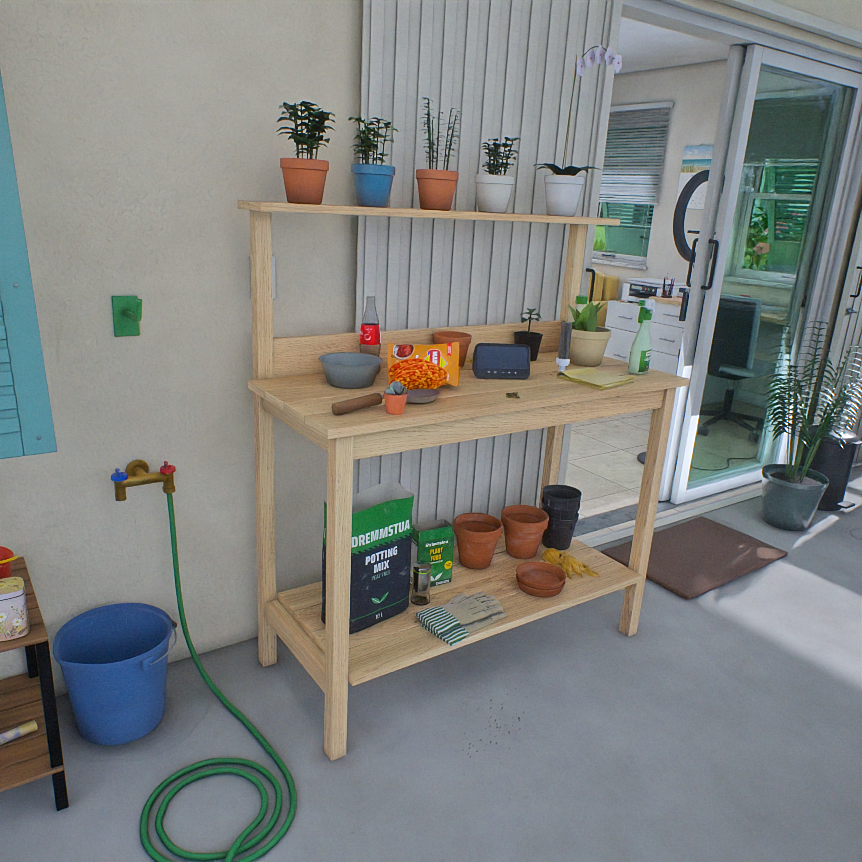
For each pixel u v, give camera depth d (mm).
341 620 1702
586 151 2441
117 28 1626
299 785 1735
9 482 1767
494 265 2350
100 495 1899
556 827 1659
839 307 3696
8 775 1563
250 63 1805
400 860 1554
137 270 1794
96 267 1740
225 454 2064
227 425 2043
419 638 1925
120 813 1630
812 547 3156
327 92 1934
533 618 2075
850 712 2106
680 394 3380
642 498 2288
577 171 2185
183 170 1788
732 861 1597
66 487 1845
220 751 1826
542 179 2360
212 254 1885
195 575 2119
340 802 1693
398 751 1859
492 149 2036
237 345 1993
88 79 1623
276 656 2171
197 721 1923
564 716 2022
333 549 1638
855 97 3404
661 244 6008
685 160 5714
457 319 2327
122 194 1727
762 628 2511
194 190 1816
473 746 1891
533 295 2490
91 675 1730
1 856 1511
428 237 2188
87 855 1524
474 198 2241
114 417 1863
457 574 2266
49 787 1689
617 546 3022
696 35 2830
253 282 1826
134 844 1556
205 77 1757
